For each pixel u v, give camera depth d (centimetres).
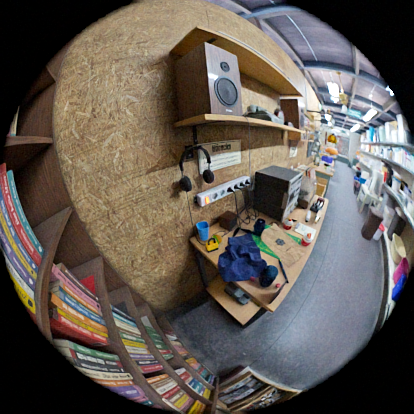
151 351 25.5
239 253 61.5
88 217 38.2
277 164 120.0
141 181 49.5
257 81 65.8
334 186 305.5
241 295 87.6
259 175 83.3
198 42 24.7
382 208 113.4
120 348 13.0
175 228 68.9
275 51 61.7
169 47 28.4
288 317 75.9
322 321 55.6
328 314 58.6
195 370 30.6
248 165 89.6
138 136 42.0
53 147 18.9
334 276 93.4
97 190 38.4
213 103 33.3
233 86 35.0
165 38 23.9
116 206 45.5
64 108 16.9
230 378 27.7
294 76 96.4
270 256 60.3
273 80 59.8
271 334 65.9
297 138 109.8
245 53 32.4
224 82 32.1
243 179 84.1
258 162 96.5
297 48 70.3
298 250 59.3
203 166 65.8
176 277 83.6
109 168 39.2
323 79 132.5
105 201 41.8
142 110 38.4
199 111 37.0
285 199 73.4
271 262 57.0
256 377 22.2
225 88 33.4
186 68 31.1
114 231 47.6
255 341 63.5
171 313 93.9
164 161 52.8
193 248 83.6
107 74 21.8
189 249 81.6
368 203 188.5
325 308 66.5
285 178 71.2
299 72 103.5
